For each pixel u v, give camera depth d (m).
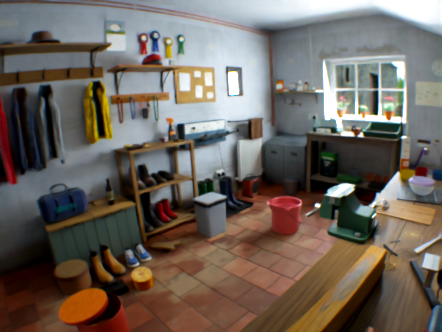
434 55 2.597
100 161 2.513
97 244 2.152
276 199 2.794
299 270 2.010
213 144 3.578
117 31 2.388
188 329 1.467
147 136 2.861
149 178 2.662
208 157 3.544
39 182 2.095
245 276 1.990
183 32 2.967
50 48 1.848
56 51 1.982
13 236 1.944
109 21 2.304
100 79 2.380
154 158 2.964
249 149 3.946
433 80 2.691
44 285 1.803
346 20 3.277
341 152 3.832
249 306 1.655
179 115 3.121
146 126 2.835
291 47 4.003
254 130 3.872
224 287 1.870
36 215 2.096
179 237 2.673
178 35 2.927
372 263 0.513
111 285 1.782
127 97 2.598
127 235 2.362
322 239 2.455
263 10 3.090
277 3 2.830
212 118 3.498
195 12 3.036
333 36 3.480
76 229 2.002
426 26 2.391
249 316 1.562
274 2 2.799
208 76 3.329
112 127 2.555
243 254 2.308
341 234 0.763
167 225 2.794
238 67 3.680
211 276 2.011
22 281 1.813
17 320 1.373
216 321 1.532
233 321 1.527
